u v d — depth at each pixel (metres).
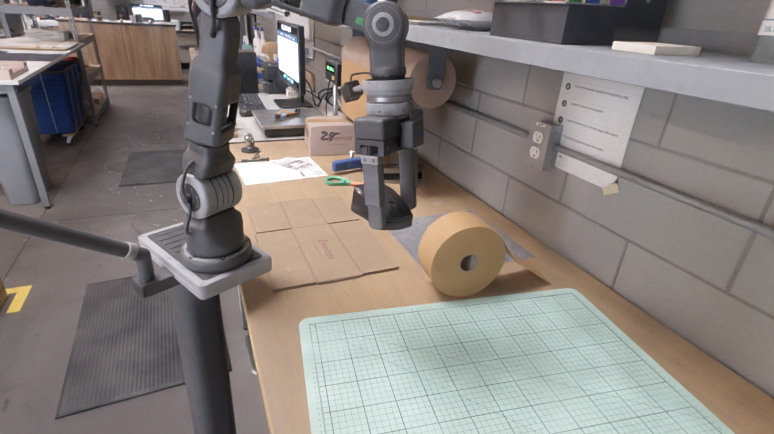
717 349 0.811
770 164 0.703
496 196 1.355
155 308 2.222
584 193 1.041
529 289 0.966
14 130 2.982
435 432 0.626
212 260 0.802
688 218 0.828
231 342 2.044
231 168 0.791
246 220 1.190
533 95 1.156
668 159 0.849
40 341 1.994
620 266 0.977
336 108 2.109
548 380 0.726
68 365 1.865
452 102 1.495
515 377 0.728
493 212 1.326
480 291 0.948
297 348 0.763
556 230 1.138
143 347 1.977
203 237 0.788
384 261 1.023
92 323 2.101
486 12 1.001
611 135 0.951
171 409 1.703
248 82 2.711
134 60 7.242
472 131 1.431
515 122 1.235
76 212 3.136
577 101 1.023
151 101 6.388
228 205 0.806
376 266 1.002
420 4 1.641
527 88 1.173
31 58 3.566
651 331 0.860
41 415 1.657
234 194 0.802
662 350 0.813
